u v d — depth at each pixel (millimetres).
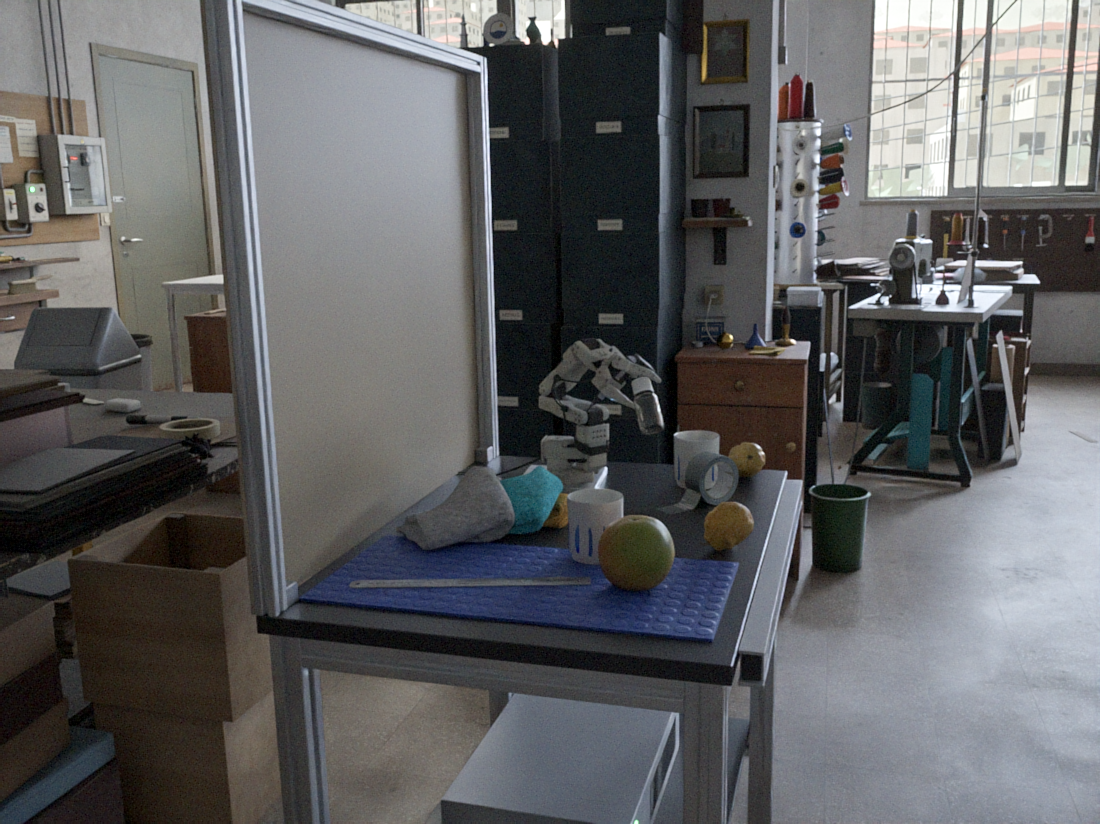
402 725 2538
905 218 7026
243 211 1212
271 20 1306
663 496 1803
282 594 1328
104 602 1757
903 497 4315
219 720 1736
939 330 4644
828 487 3595
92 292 6378
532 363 3373
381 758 2391
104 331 4144
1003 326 5626
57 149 5865
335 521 1519
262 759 1895
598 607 1315
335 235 1485
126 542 1892
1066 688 2655
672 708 1196
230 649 1713
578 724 1842
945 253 6926
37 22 5868
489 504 1575
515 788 1647
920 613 3140
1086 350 6902
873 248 7117
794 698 2632
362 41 1519
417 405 1785
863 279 5473
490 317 2031
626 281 3166
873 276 5673
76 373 4075
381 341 1641
